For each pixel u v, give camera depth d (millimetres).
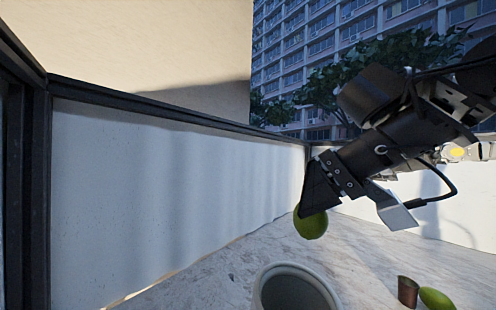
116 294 377
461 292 434
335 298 202
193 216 522
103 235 355
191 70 757
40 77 252
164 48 657
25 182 249
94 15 488
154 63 630
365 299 407
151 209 427
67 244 308
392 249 646
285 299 277
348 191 170
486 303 399
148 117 413
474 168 667
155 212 437
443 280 479
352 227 851
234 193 677
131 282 397
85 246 331
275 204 946
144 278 416
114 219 370
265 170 847
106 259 360
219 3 872
